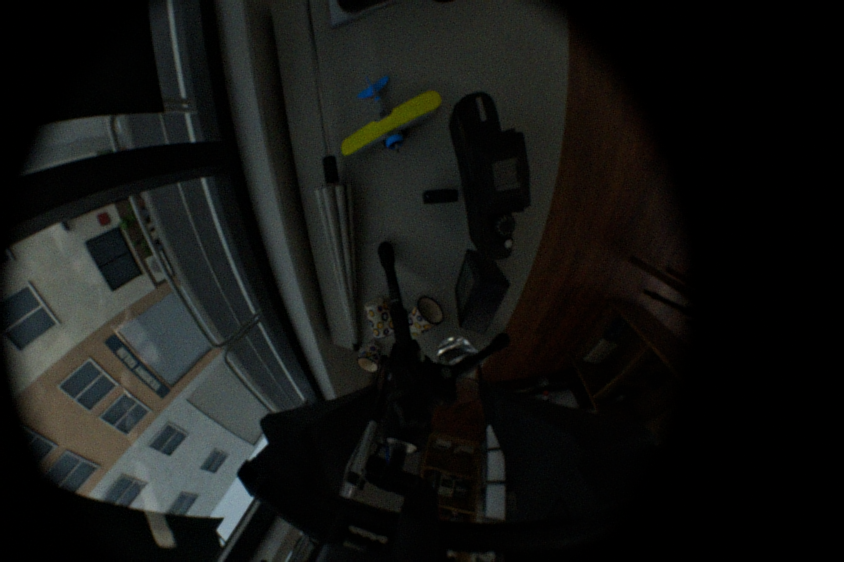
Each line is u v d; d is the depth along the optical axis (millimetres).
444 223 202
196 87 149
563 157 345
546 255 571
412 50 102
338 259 262
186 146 152
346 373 662
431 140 155
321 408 77
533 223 143
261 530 338
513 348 897
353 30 104
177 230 2715
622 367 380
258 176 238
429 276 251
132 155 98
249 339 1816
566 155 334
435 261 235
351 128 183
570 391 636
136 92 80
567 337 655
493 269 152
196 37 95
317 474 58
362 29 101
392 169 194
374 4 75
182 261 3527
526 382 956
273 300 372
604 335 457
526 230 152
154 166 125
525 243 159
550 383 769
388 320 293
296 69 153
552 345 733
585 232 413
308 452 57
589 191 334
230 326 3915
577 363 602
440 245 220
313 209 278
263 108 179
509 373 1001
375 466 102
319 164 229
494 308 144
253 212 287
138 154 104
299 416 67
